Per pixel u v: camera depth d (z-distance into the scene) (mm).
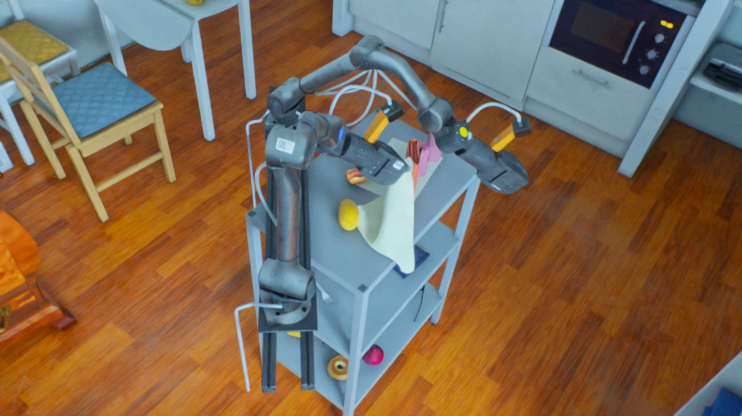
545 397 2286
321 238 1591
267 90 3402
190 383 2230
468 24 3249
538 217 2897
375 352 2069
